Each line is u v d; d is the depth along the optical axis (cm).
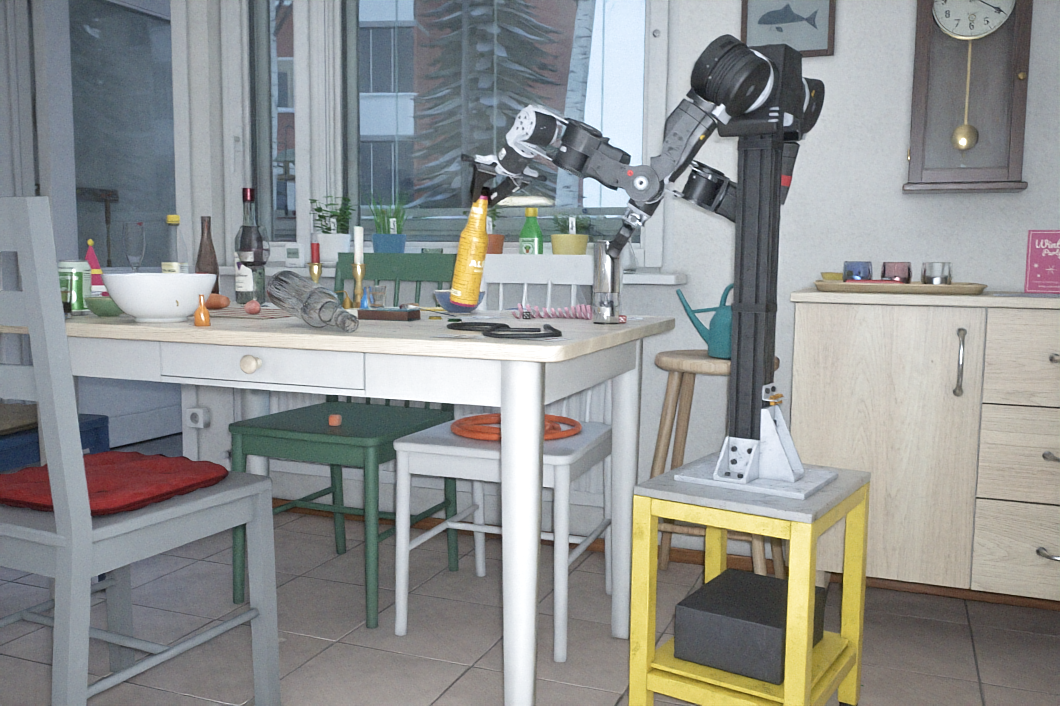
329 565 265.7
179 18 316.8
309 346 157.1
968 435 202.6
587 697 187.8
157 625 221.5
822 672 166.4
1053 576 199.2
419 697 187.0
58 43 380.2
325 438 220.1
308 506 252.7
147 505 156.3
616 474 212.3
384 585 250.1
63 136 384.5
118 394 418.7
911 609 237.1
